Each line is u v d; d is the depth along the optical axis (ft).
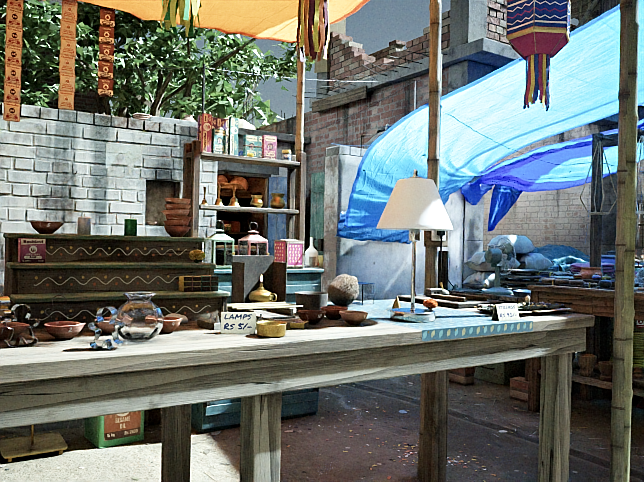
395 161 17.704
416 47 23.628
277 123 32.889
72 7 10.207
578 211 28.218
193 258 5.756
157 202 15.656
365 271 18.872
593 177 13.625
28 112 13.553
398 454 9.716
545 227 29.733
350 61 27.380
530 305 6.369
